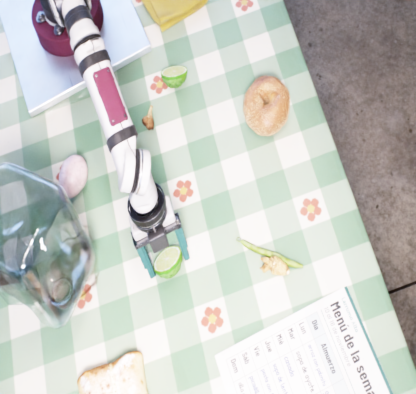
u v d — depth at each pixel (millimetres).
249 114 1338
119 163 1034
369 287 1196
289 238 1257
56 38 1463
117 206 1336
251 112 1336
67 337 1229
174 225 1150
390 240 2048
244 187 1317
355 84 2313
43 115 1459
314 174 1309
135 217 1107
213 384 1157
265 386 1142
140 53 1484
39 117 1458
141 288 1252
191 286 1241
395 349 1142
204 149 1367
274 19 1492
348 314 1178
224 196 1314
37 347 1229
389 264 2015
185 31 1510
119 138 1033
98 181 1367
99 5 1500
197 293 1233
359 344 1152
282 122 1335
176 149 1376
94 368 1163
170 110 1421
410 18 2405
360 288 1197
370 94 2287
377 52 2359
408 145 2183
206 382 1160
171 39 1505
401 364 1130
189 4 1515
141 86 1459
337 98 2298
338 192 1285
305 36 2432
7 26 1562
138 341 1208
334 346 1157
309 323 1180
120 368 1141
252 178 1323
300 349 1162
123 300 1247
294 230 1263
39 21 1489
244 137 1367
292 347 1165
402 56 2338
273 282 1223
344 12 2457
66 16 1066
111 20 1528
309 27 2448
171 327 1212
